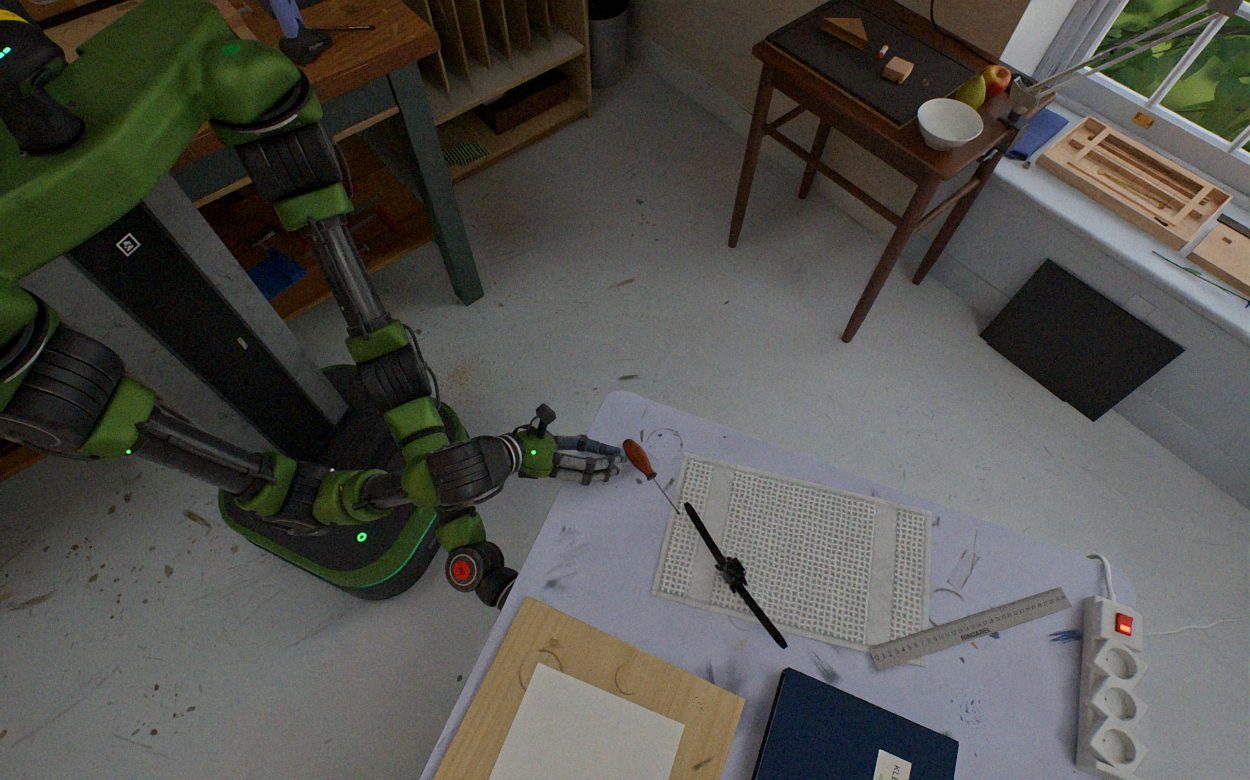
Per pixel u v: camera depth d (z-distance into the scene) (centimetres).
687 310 211.6
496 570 106.0
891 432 190.9
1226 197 173.3
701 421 108.8
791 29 165.1
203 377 116.3
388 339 106.4
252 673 156.2
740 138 252.9
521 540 173.2
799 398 196.0
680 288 216.0
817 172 233.5
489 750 83.6
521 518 176.2
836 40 162.0
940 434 190.8
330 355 200.8
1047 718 87.5
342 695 154.1
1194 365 170.4
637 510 101.0
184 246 103.6
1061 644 92.3
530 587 95.0
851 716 83.8
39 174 70.2
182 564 168.7
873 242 227.4
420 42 133.6
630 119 257.3
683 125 256.1
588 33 227.7
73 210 73.1
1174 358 171.6
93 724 150.3
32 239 71.4
